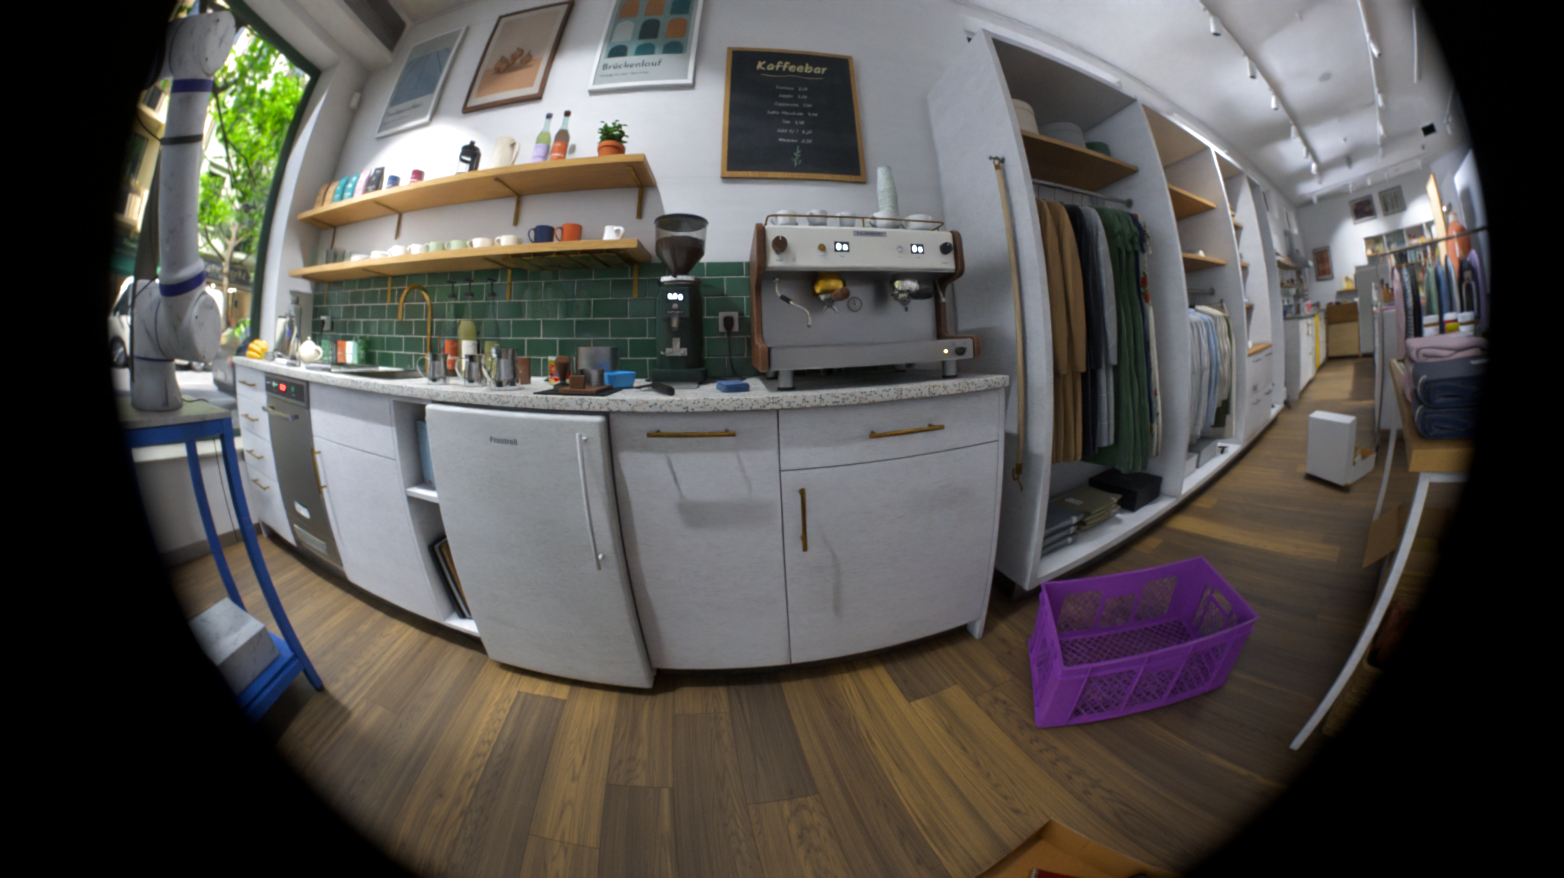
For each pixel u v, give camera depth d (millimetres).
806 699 734
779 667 864
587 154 1461
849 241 1073
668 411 831
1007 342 1279
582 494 753
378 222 1219
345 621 384
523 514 716
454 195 1236
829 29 1730
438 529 771
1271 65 1260
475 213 1342
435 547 707
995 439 979
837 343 1192
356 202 999
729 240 1524
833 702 717
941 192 1712
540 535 717
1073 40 2080
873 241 1085
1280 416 1658
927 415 952
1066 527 1181
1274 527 660
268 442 482
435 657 515
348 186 1060
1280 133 2005
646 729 561
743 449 869
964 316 1564
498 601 656
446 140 1334
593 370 904
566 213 1422
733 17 1650
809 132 1612
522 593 678
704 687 767
